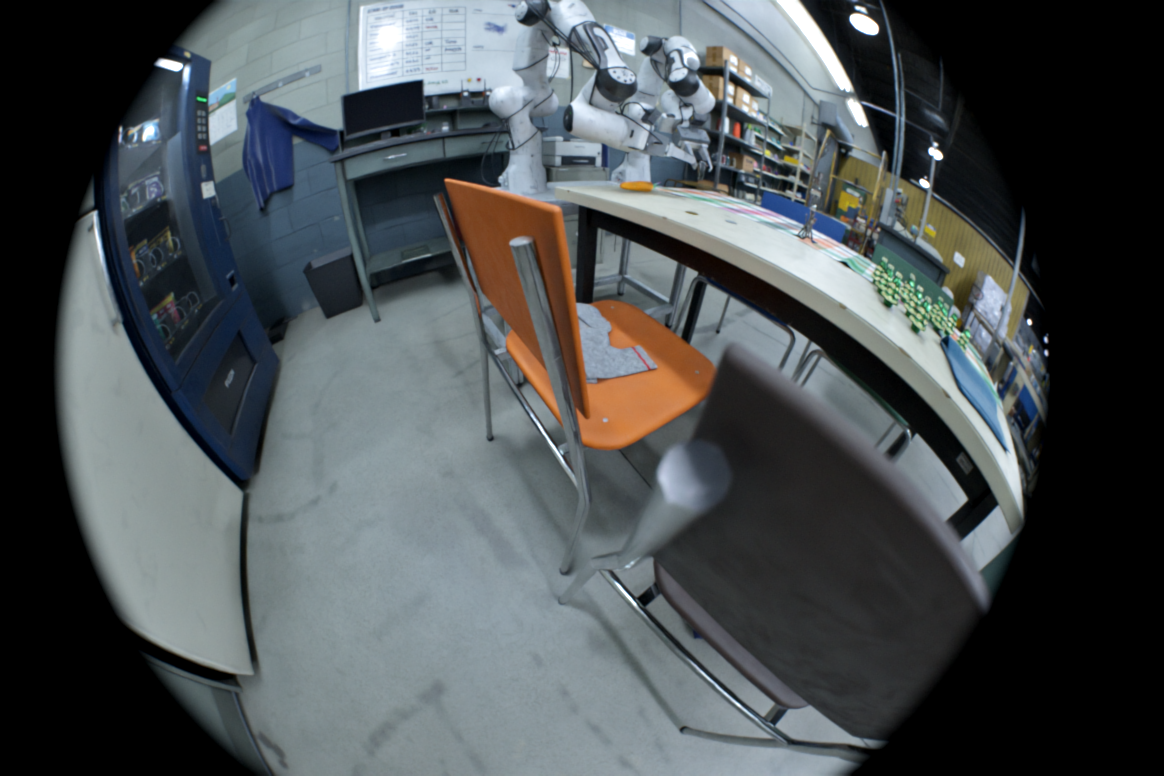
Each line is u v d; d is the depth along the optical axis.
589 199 0.604
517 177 0.898
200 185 0.479
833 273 0.339
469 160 1.847
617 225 0.635
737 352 0.071
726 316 1.672
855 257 0.504
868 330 0.223
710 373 0.600
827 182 4.643
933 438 0.165
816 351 0.736
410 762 0.223
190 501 0.380
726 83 1.751
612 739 0.326
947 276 2.601
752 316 1.693
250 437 0.817
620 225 0.627
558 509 0.828
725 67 1.636
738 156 2.608
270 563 0.564
